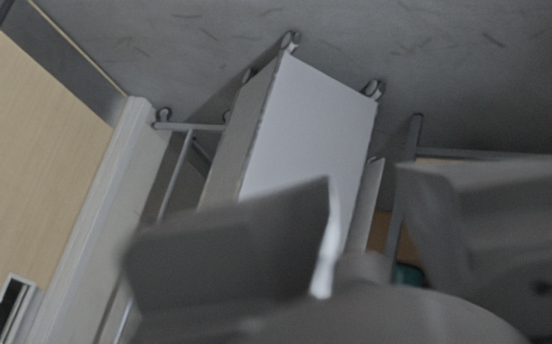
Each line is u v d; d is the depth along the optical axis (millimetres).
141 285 120
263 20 2114
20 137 2392
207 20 2204
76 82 2635
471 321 83
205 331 106
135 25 2364
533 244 95
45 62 2474
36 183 2481
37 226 2502
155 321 119
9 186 2362
